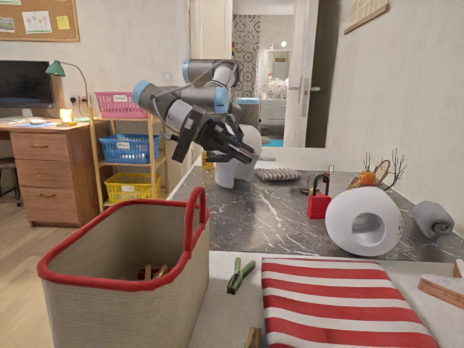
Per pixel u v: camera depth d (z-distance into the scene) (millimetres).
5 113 2492
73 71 2356
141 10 2196
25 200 2046
